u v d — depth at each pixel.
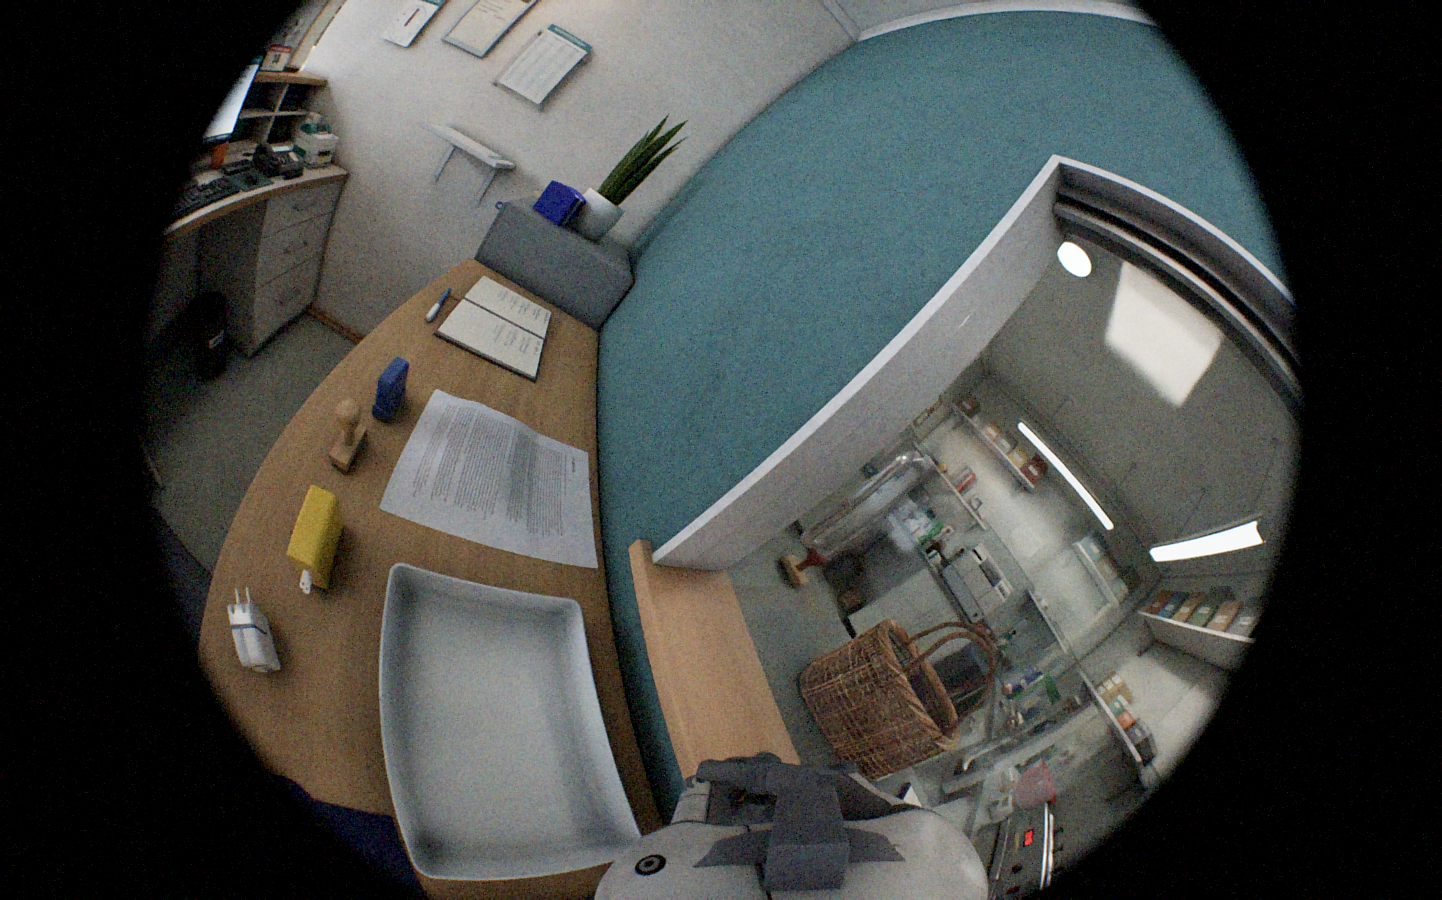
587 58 0.669
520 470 0.390
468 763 0.100
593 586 0.353
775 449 0.283
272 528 0.085
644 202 1.124
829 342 0.288
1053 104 0.137
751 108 0.960
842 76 0.616
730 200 0.652
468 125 0.675
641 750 0.214
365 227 0.697
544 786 0.123
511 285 0.722
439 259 0.953
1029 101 0.166
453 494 0.289
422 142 0.624
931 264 0.234
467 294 0.532
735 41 0.742
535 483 0.404
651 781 0.184
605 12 0.543
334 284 0.739
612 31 0.614
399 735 0.076
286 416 0.490
